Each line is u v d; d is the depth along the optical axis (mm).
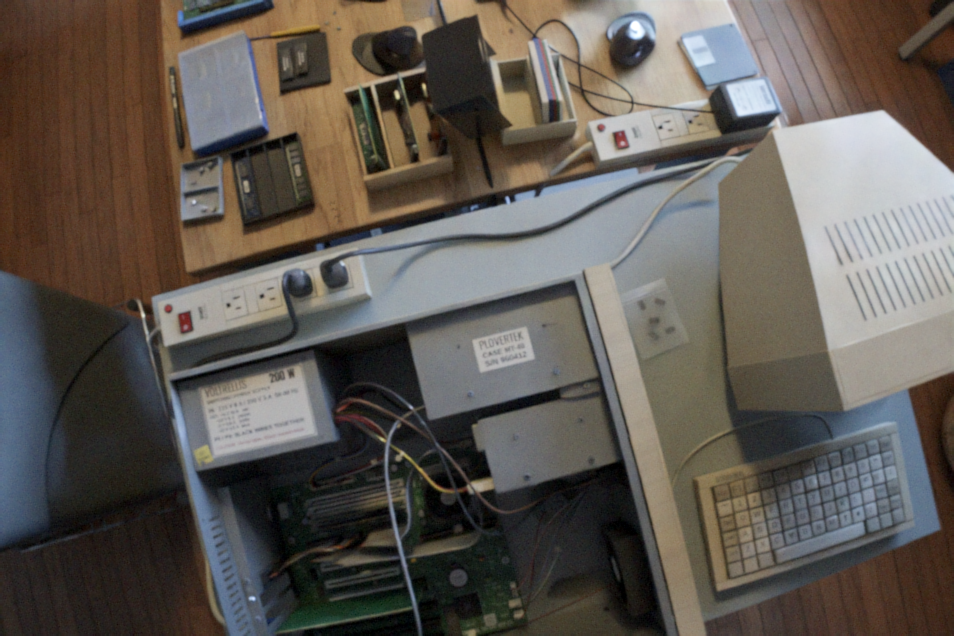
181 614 1408
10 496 723
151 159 1600
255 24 831
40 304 936
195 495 522
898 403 707
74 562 1424
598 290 547
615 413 531
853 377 457
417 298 728
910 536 680
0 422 747
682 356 717
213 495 558
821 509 662
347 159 797
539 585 675
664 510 517
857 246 491
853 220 499
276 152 797
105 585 1416
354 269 699
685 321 724
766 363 578
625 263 735
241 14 828
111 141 1610
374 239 739
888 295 475
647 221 733
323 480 662
